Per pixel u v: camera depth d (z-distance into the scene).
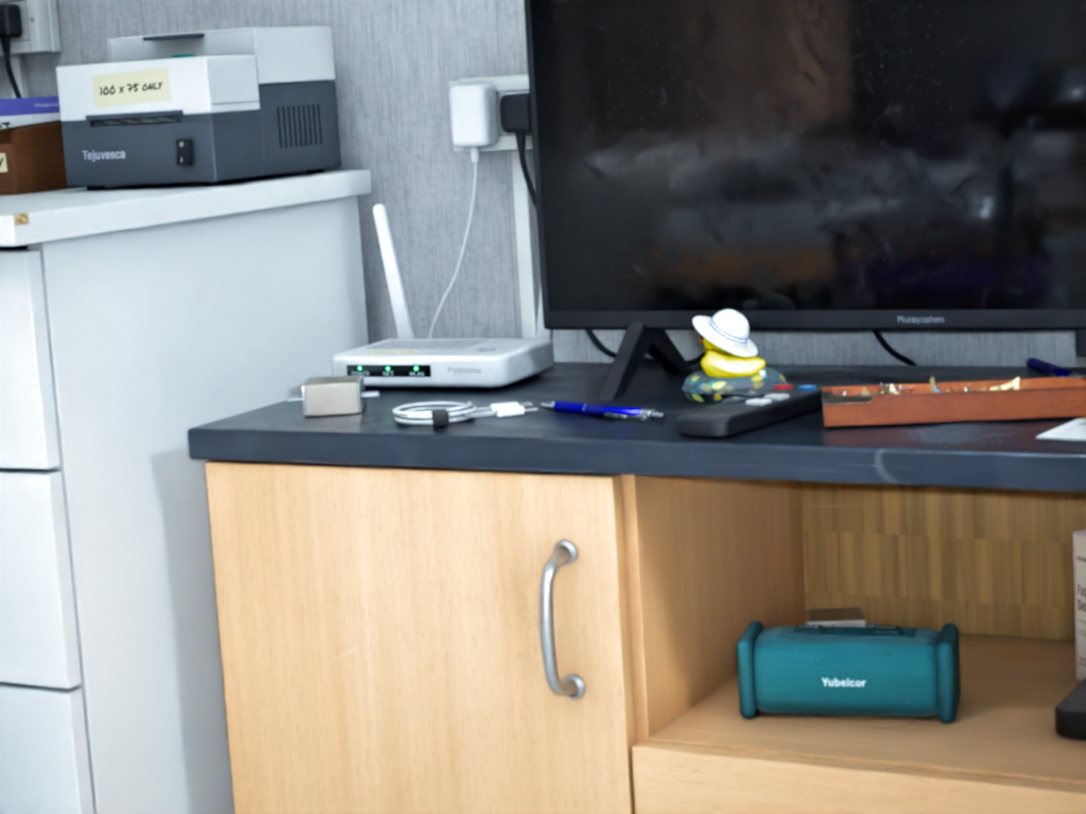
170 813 1.920
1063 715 1.640
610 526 1.674
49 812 1.827
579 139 1.907
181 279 1.920
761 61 1.815
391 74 2.192
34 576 1.791
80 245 1.795
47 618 1.792
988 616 1.950
